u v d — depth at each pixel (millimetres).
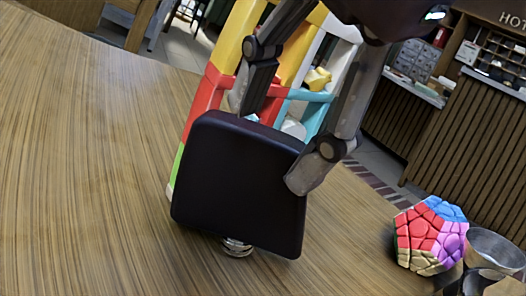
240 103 118
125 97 189
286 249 142
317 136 107
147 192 127
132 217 101
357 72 94
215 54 158
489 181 1903
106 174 109
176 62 1723
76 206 72
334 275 172
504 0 4913
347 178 355
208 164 131
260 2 164
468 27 4959
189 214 123
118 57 229
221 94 156
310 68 4719
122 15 1361
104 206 90
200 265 110
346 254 206
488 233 219
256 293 117
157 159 162
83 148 107
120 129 153
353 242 228
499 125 2025
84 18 718
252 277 128
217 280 108
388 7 79
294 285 142
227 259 128
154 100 225
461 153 2047
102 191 96
